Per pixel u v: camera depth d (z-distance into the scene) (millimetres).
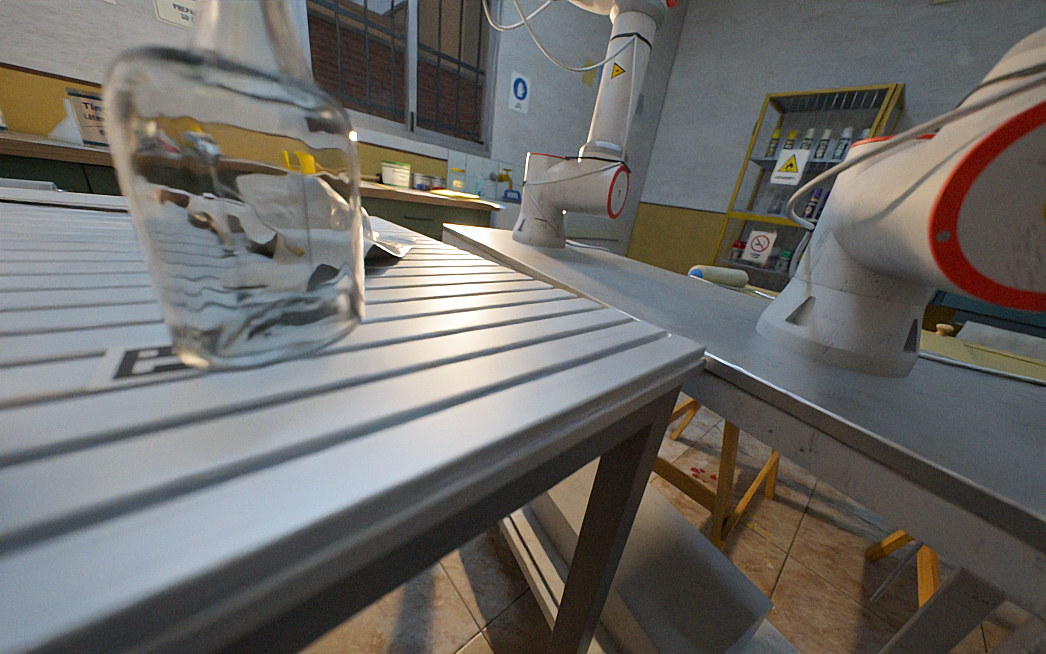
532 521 791
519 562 734
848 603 953
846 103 2137
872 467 230
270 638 116
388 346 218
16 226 332
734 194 2389
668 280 682
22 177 782
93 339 176
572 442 193
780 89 2458
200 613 89
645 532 692
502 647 741
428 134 1864
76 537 91
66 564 85
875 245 270
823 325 351
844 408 257
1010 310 1592
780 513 1226
